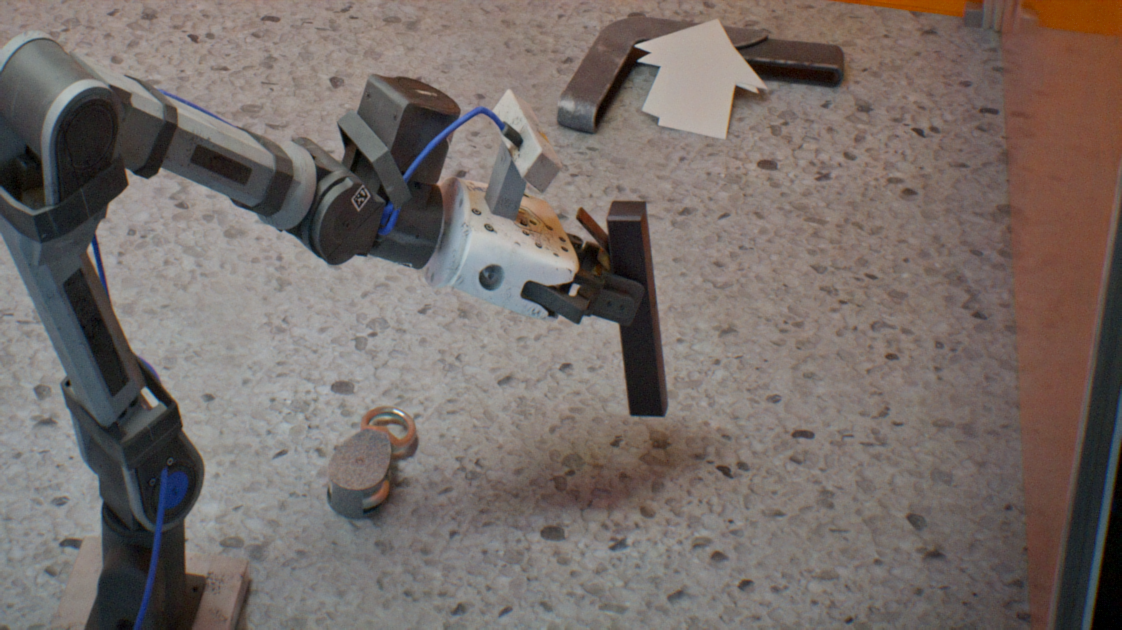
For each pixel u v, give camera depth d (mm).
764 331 2372
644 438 2247
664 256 2458
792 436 2257
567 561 2122
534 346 2343
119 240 2447
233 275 2410
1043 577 2028
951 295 2426
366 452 2177
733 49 2694
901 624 2078
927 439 2260
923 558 2140
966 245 2490
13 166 1831
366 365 2312
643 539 2146
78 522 2137
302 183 1948
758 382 2314
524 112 2072
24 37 1805
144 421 1911
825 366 2335
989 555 2146
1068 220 2069
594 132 2612
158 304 2371
